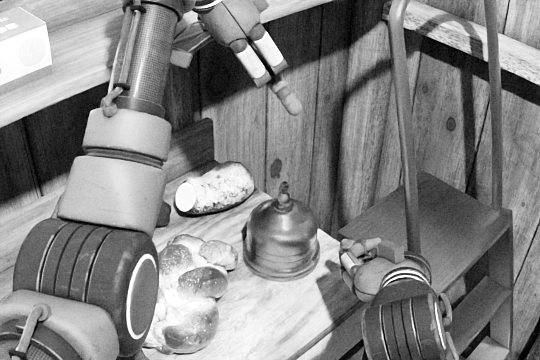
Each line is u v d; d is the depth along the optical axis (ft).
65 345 1.185
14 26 2.085
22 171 3.197
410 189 3.170
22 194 3.266
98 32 2.569
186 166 3.660
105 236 1.439
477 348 4.630
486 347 4.639
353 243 2.623
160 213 3.210
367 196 5.802
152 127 1.597
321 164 5.488
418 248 3.344
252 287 2.958
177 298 2.660
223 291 2.775
